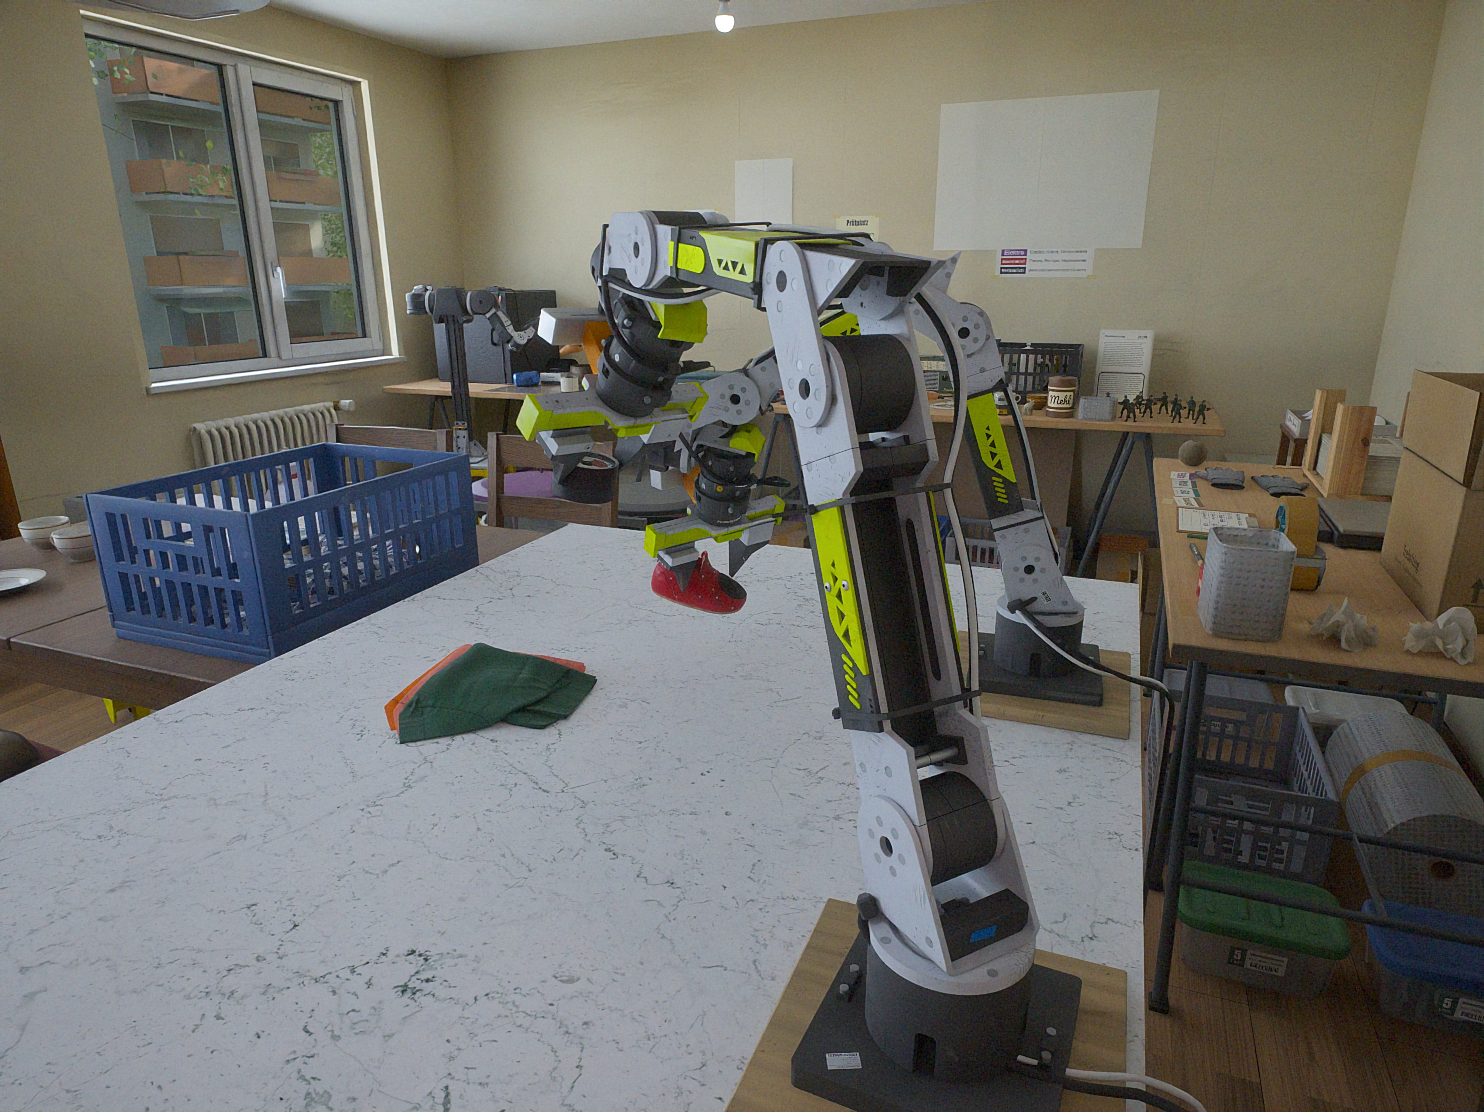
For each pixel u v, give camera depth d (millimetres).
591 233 4978
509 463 2467
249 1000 616
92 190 3410
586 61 4724
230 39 3852
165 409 3761
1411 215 3583
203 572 1617
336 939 672
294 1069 563
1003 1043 513
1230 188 3854
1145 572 3270
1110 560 3859
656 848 776
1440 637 1395
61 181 3309
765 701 1039
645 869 749
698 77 4537
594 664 1140
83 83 3342
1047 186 4101
